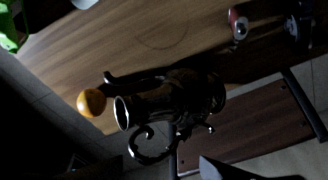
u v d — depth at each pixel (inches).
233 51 17.01
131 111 12.93
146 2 14.48
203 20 15.37
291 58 17.65
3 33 13.06
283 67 18.28
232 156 19.25
